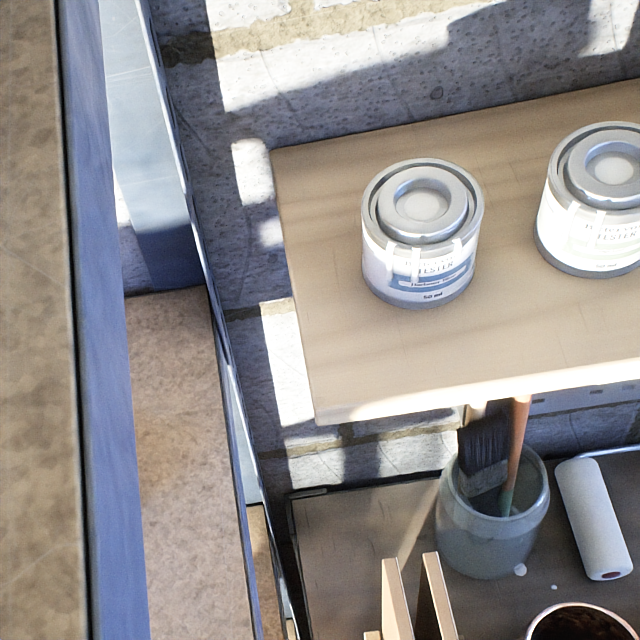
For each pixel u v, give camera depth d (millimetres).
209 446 570
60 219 195
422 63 499
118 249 242
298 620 1312
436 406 468
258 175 556
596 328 459
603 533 846
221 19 463
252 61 486
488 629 856
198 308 615
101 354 195
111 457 187
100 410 184
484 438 737
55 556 162
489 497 813
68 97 212
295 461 886
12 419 176
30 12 223
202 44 474
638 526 880
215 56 481
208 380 590
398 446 881
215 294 602
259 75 494
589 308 464
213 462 565
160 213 564
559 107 520
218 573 534
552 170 447
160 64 455
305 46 482
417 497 919
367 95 513
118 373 211
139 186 543
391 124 533
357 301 483
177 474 565
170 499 558
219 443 570
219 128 522
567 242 458
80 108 220
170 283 622
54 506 167
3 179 202
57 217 195
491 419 730
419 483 925
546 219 463
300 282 493
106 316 208
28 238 194
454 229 442
